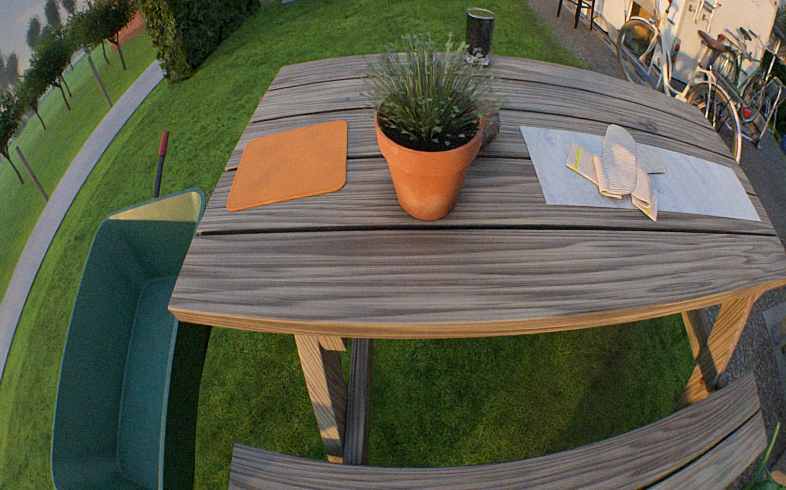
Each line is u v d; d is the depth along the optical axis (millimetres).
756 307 972
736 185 500
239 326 410
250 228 476
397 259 427
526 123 596
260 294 406
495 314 374
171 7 2303
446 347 1129
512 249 426
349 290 404
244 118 2137
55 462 341
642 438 489
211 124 2170
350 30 2941
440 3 3495
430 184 391
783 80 2158
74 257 1490
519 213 462
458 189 429
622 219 448
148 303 826
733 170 541
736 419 417
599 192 481
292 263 432
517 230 443
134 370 713
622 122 618
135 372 710
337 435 568
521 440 920
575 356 1057
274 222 478
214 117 2231
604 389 967
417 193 412
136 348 748
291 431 976
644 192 456
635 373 974
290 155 568
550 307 373
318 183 517
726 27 1556
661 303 354
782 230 1261
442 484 512
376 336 402
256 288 411
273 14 3889
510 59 778
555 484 482
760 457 532
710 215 444
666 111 682
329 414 542
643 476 442
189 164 1895
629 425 871
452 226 460
